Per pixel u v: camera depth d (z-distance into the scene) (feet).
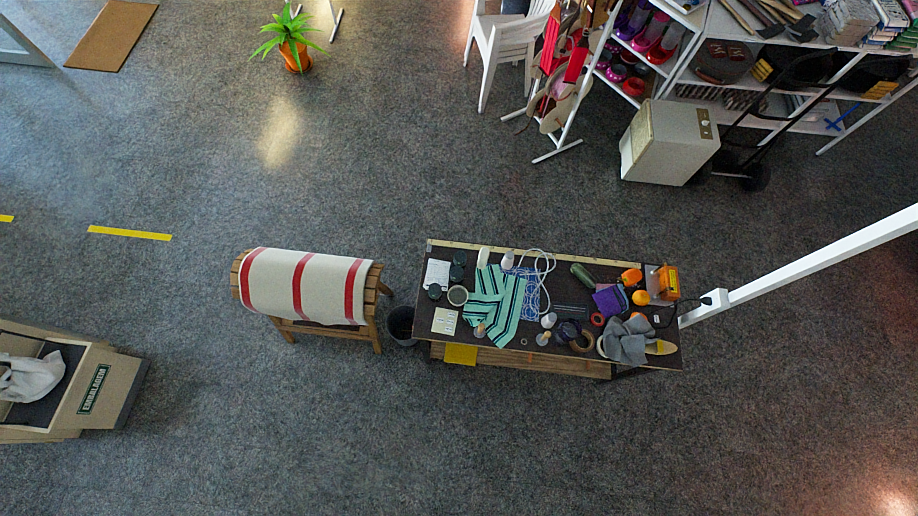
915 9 7.542
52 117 10.832
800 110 9.476
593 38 7.957
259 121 10.903
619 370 8.425
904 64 8.716
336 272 6.330
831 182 10.434
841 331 8.847
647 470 7.685
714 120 8.985
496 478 7.586
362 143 10.668
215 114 10.973
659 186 10.290
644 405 8.156
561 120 10.367
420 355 8.476
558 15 7.768
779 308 9.034
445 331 5.839
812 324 8.899
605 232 9.729
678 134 8.807
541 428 7.949
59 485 7.414
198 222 9.641
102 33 12.117
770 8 8.269
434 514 7.336
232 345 8.490
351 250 9.418
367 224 9.701
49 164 10.227
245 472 7.552
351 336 7.758
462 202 9.995
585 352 5.735
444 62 11.914
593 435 7.915
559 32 8.234
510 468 7.657
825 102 9.660
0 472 7.480
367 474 7.574
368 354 8.465
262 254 6.558
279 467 7.595
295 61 11.261
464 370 8.369
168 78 11.466
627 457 7.769
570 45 8.233
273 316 7.480
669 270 6.026
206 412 7.957
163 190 9.980
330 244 9.470
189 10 12.621
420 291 6.083
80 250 9.296
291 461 7.639
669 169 9.589
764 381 8.388
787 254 9.579
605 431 7.948
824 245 9.693
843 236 9.801
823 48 8.047
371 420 7.952
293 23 10.582
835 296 9.173
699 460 7.770
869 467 7.774
